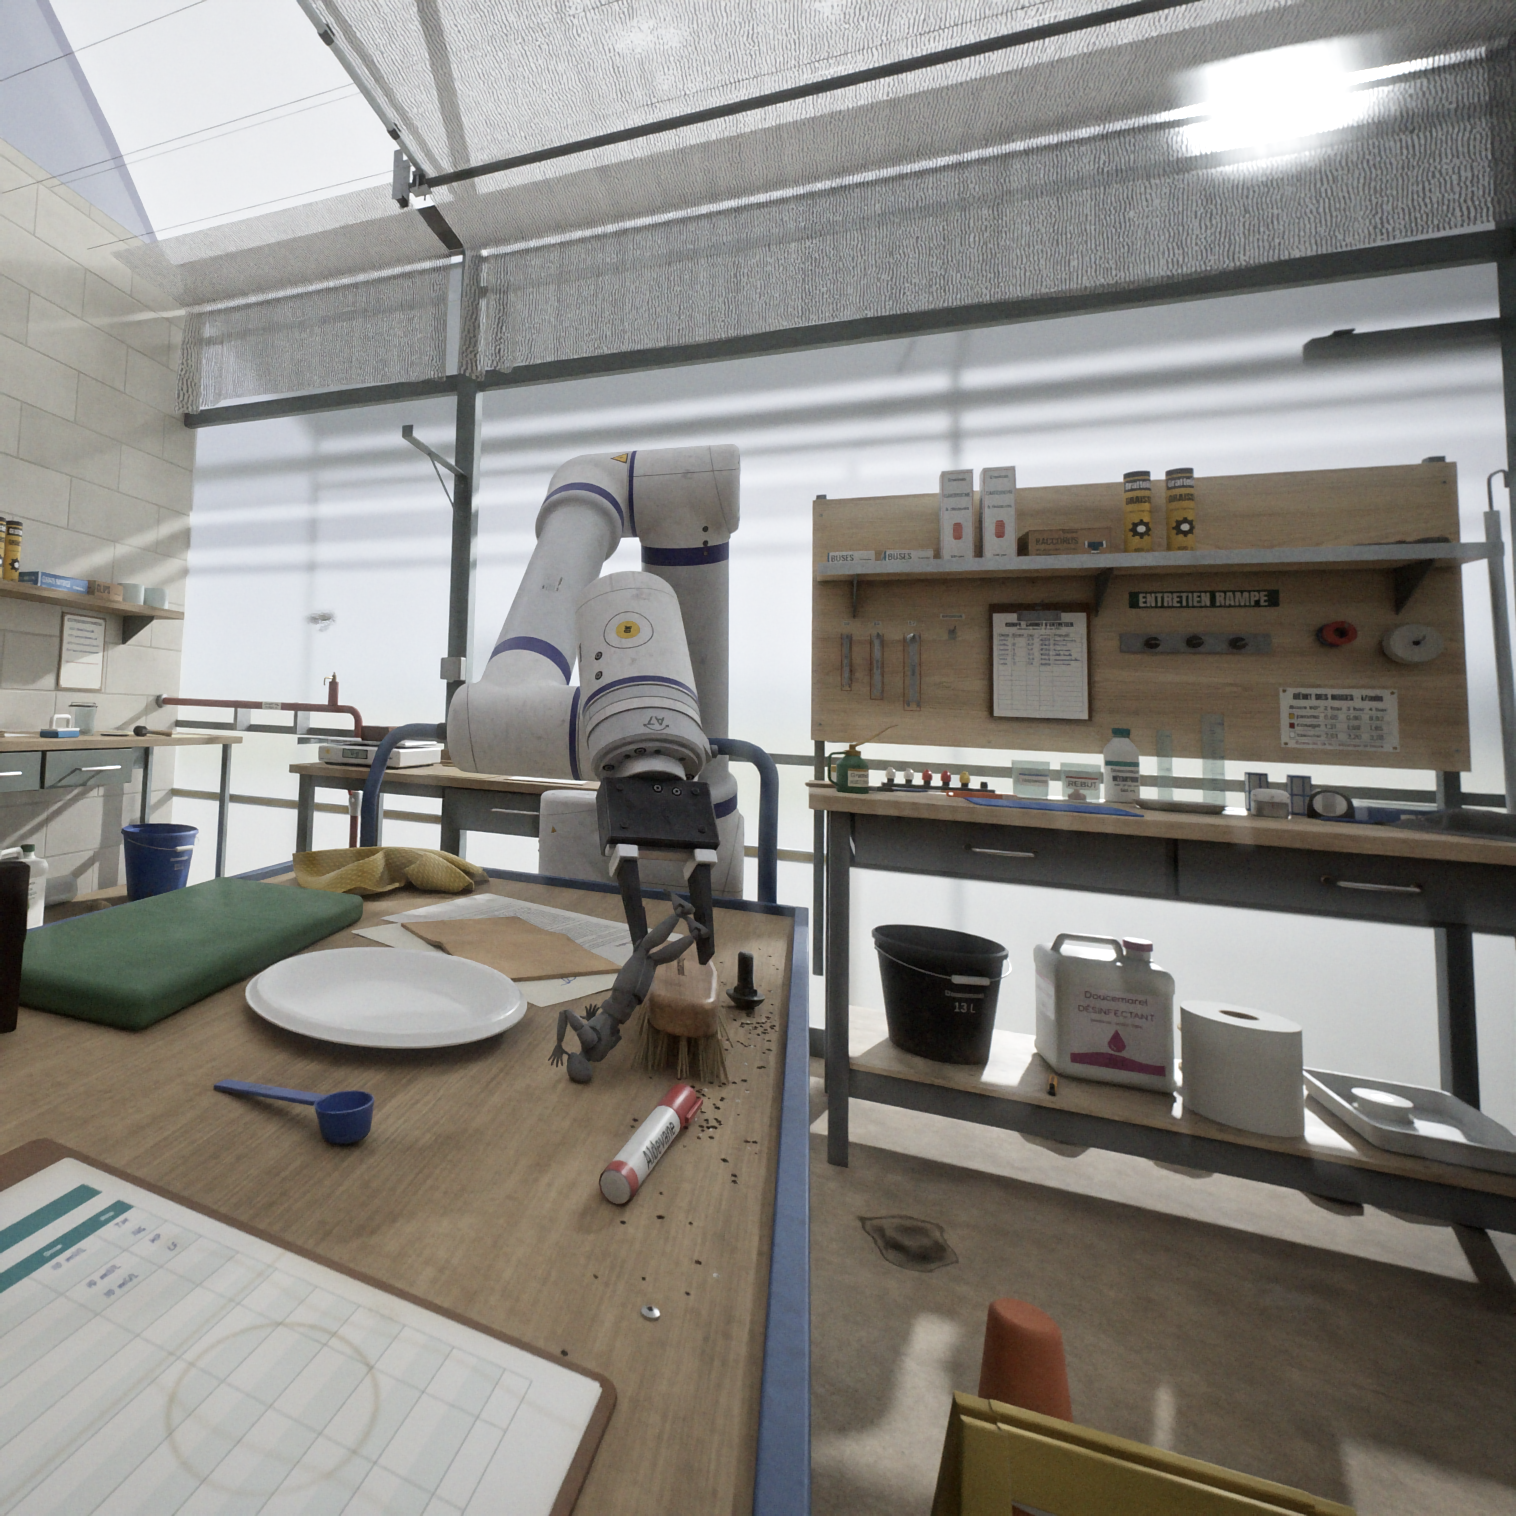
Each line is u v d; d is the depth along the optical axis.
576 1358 0.332
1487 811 1.724
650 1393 0.316
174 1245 0.383
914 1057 2.107
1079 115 2.419
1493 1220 1.602
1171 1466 0.530
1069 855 1.912
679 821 0.676
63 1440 0.280
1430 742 2.038
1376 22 2.073
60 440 3.326
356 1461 0.277
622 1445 0.293
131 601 3.487
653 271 2.958
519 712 0.892
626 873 0.653
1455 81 2.132
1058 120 2.442
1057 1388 0.837
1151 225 2.391
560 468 1.355
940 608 2.494
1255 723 2.176
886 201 2.667
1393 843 1.653
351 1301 0.351
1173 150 2.371
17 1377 0.305
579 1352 0.335
